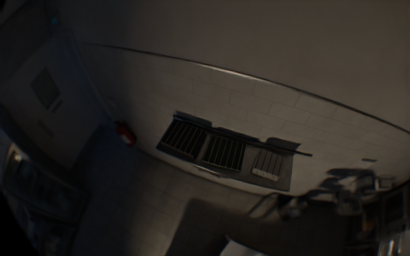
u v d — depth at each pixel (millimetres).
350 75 478
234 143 924
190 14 513
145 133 1535
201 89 770
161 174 2051
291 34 465
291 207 1527
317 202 1777
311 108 645
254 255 911
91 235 965
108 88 1132
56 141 1191
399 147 593
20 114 535
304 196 1623
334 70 493
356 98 531
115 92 1128
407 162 651
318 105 621
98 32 693
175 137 881
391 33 297
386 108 490
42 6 521
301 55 504
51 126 1104
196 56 645
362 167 856
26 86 601
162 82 825
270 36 494
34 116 775
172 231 1474
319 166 983
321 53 471
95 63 933
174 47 641
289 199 1862
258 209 1841
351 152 772
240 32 517
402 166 705
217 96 772
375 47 364
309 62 511
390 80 404
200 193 1944
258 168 768
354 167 881
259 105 730
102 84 1129
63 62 1204
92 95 2013
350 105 566
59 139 1257
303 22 422
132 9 541
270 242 1471
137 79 883
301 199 1596
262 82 633
